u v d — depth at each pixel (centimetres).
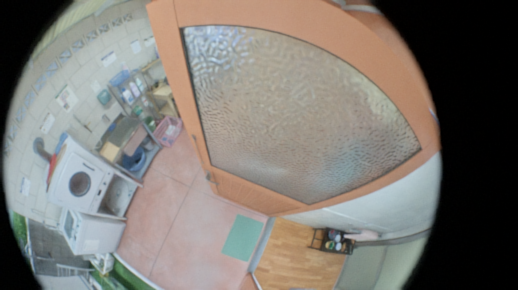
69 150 63.7
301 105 25.2
